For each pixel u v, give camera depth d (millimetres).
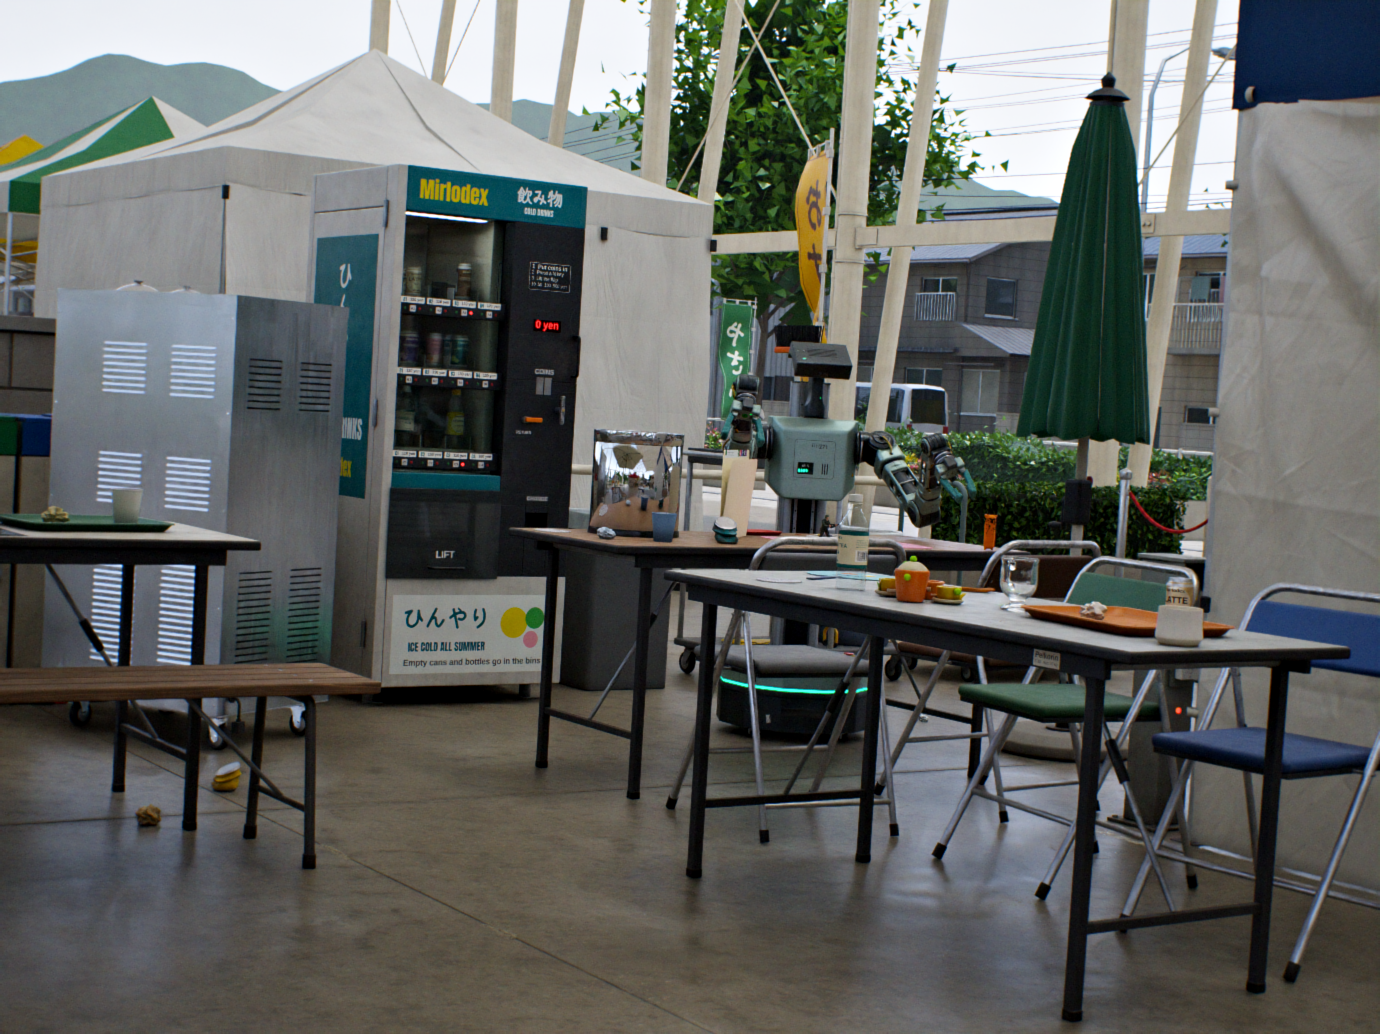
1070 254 7124
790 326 8927
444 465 7424
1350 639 4646
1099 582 5395
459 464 7456
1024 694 5180
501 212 7437
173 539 5059
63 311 6459
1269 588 4881
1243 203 5660
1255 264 5641
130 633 5567
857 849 5283
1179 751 4587
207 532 5350
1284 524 5492
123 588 5554
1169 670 5922
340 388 6625
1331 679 5377
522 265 7500
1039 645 4001
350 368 7481
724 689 7236
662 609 8224
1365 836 5298
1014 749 7124
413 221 7873
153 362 6304
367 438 7359
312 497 6543
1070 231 7127
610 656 8109
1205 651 3920
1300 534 5450
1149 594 5209
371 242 7365
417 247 7998
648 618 5908
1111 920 4014
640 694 5913
